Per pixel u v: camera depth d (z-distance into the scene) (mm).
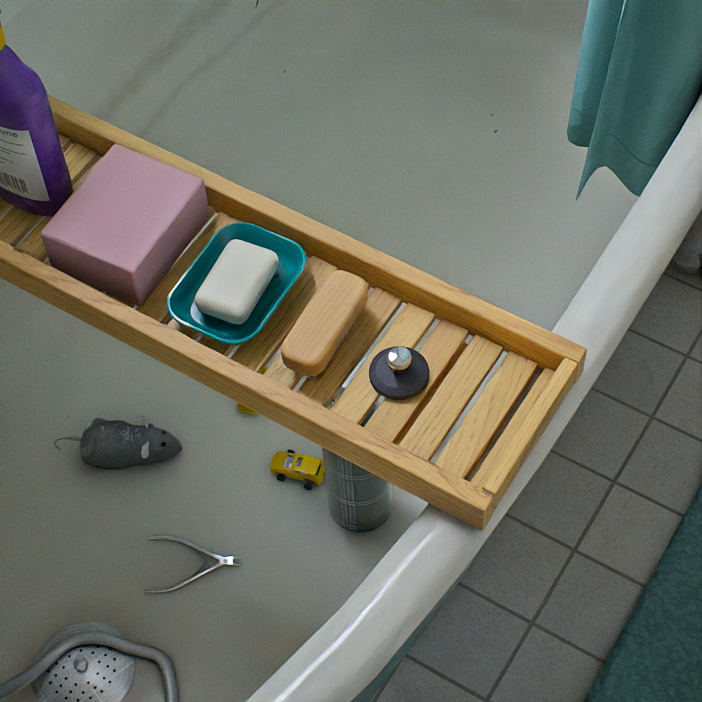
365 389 1156
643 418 1862
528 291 1753
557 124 1907
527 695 1649
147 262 1181
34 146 1185
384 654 1046
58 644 1472
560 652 1679
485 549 1756
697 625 1685
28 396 1653
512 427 1135
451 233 1807
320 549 1556
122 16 1600
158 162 1231
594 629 1695
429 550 1082
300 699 1017
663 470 1818
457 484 1076
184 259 1233
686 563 1729
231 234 1229
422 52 1978
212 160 1835
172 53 1708
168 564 1547
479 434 1131
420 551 1081
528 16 1972
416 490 1099
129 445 1588
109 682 1461
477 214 1825
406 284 1190
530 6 1969
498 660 1674
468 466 1115
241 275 1184
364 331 1189
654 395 1882
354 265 1212
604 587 1726
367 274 1211
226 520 1577
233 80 1825
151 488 1600
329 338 1144
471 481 1107
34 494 1594
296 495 1595
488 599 1718
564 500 1794
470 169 1867
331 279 1178
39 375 1666
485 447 1129
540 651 1680
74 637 1476
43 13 1484
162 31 1675
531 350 1162
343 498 1509
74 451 1626
